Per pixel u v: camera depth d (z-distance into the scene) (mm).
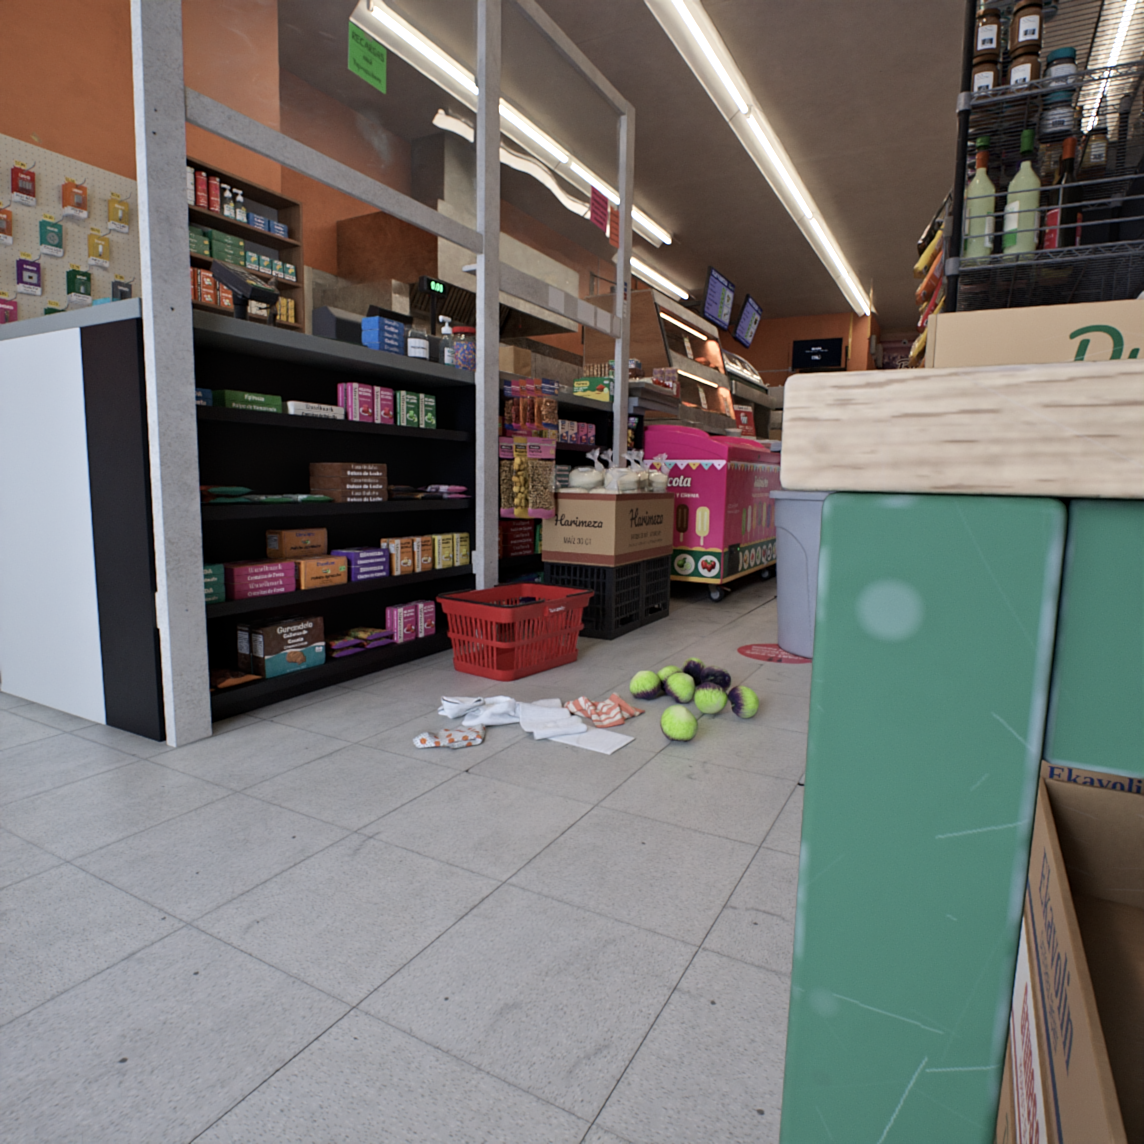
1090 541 122
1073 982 310
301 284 4208
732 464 3559
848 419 133
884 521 132
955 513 126
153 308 1474
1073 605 124
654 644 2685
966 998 134
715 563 3559
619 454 3463
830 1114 149
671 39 4433
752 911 1021
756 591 4026
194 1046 757
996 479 123
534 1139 658
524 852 1175
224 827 1237
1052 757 128
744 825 1279
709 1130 670
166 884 1059
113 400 1569
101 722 1733
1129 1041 370
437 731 1729
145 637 1604
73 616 1743
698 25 4423
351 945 931
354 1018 804
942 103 5356
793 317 12519
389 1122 673
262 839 1199
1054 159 2121
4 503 1852
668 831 1254
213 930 955
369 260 5467
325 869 1112
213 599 1738
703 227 8170
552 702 1887
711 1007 831
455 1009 822
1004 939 129
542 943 944
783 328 12620
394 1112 684
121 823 1241
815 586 2427
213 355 1884
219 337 1716
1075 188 1731
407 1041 773
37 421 1731
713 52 4705
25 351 1726
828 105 5437
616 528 2688
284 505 1864
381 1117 678
